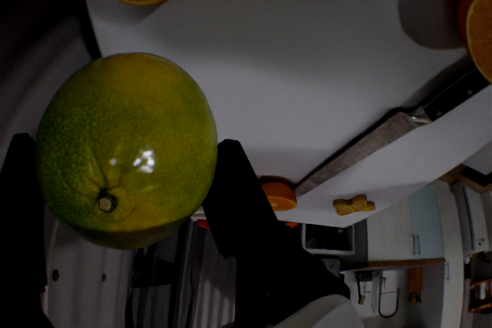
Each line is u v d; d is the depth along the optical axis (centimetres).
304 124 19.4
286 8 8.9
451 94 9.6
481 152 32.8
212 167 6.2
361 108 16.0
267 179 31.3
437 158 19.5
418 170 23.0
